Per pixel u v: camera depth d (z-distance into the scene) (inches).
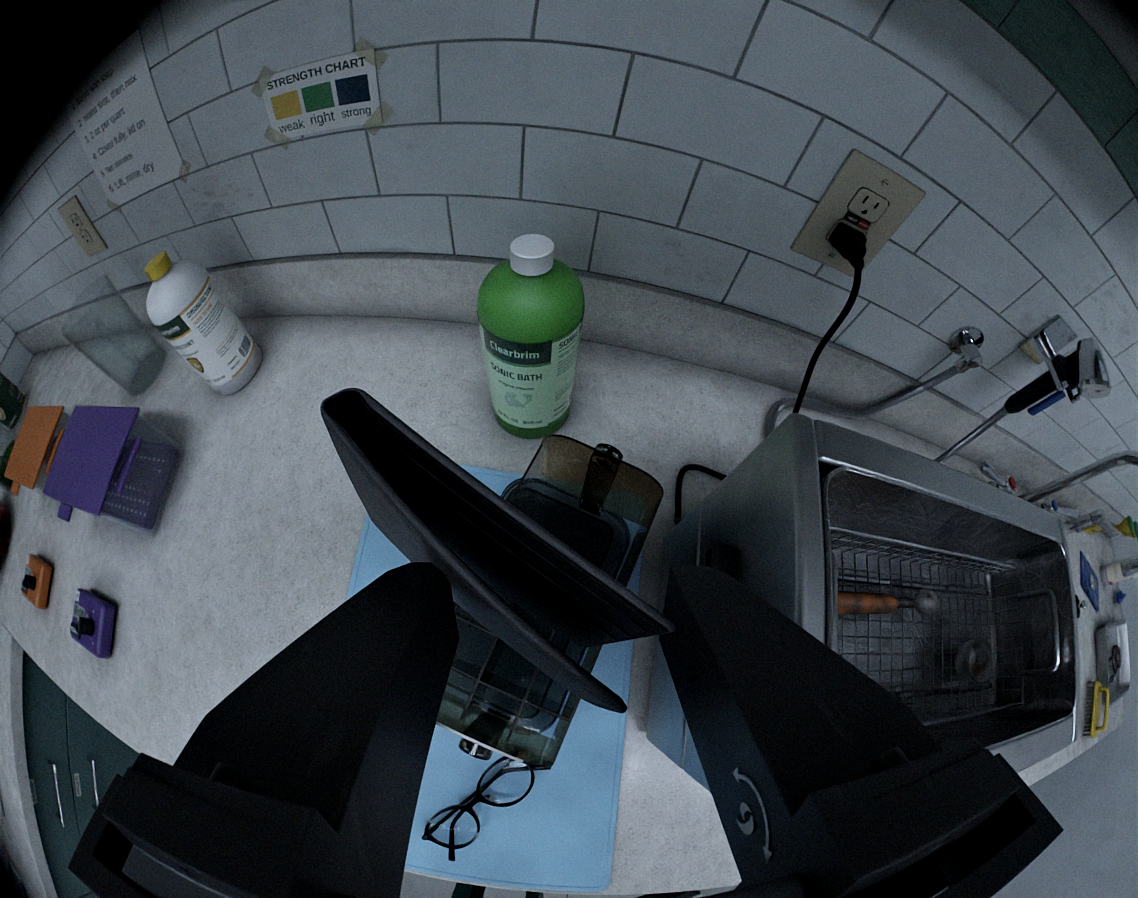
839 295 14.40
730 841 2.35
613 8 4.99
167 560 10.95
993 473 19.14
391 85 6.38
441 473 3.49
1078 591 24.56
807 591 6.32
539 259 9.18
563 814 12.64
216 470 12.72
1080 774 26.94
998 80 3.82
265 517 12.97
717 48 6.04
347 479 14.33
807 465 7.05
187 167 5.48
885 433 21.76
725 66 6.57
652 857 12.80
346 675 2.22
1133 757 20.13
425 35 5.00
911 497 7.94
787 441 7.38
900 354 16.77
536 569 4.15
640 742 14.12
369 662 2.38
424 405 15.97
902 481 7.61
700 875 12.87
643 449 17.60
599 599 3.89
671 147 9.52
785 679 2.73
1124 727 23.01
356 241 12.46
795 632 3.29
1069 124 3.56
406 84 6.51
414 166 9.67
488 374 13.28
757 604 3.67
